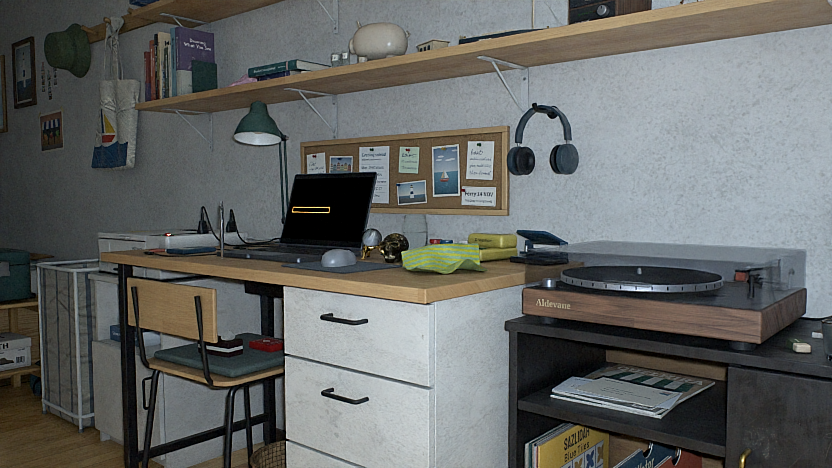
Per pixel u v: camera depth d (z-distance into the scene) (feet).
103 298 8.060
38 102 12.010
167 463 7.150
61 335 8.696
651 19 4.095
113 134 9.716
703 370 4.734
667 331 3.572
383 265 4.926
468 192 5.978
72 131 11.177
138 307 5.866
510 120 5.708
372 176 5.890
